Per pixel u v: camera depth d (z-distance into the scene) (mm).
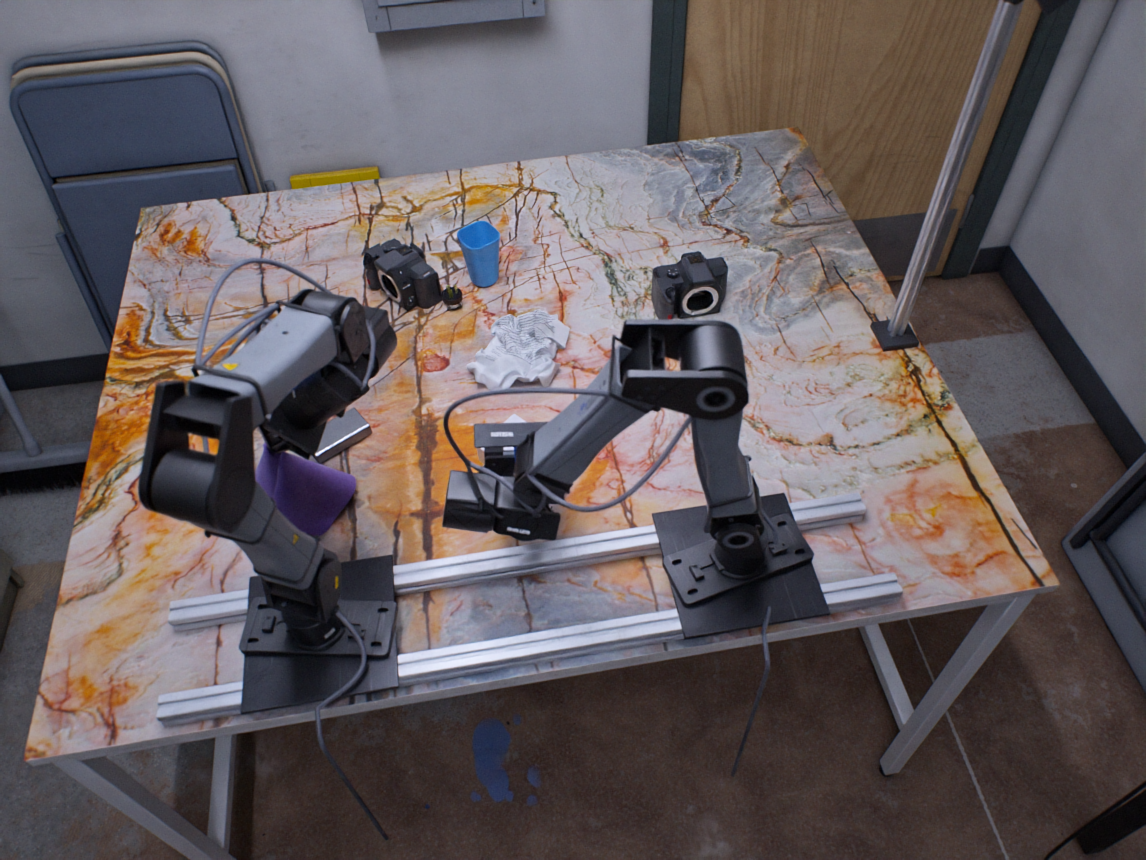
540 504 1034
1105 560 1974
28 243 2204
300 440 1076
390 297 1567
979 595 1190
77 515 1311
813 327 1506
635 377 853
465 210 1728
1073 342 2437
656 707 1938
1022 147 2410
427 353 1494
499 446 1105
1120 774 1824
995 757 1852
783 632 1169
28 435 2244
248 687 1101
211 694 1103
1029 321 2626
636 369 891
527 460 1003
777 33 2059
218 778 1657
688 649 1161
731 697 1947
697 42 2048
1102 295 2302
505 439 1105
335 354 971
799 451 1346
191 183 1957
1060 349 2498
